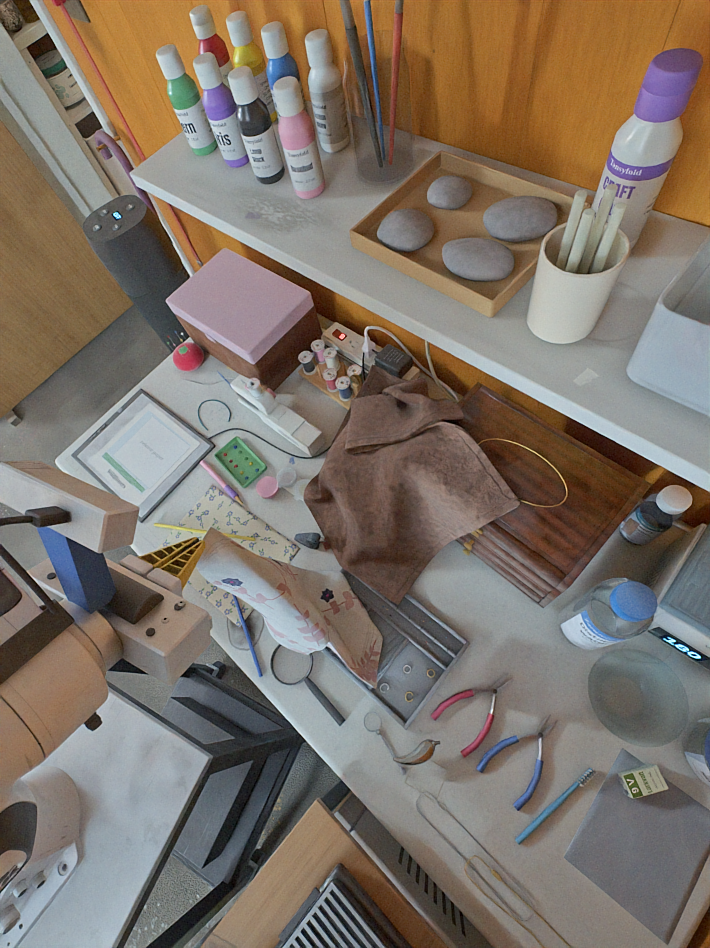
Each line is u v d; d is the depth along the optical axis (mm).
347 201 498
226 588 518
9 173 1627
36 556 1757
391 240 440
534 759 605
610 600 497
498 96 437
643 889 534
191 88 525
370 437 696
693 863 535
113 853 627
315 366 920
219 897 984
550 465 598
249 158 516
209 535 428
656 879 536
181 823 651
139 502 871
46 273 1886
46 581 341
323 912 509
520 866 564
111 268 973
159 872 640
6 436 2042
